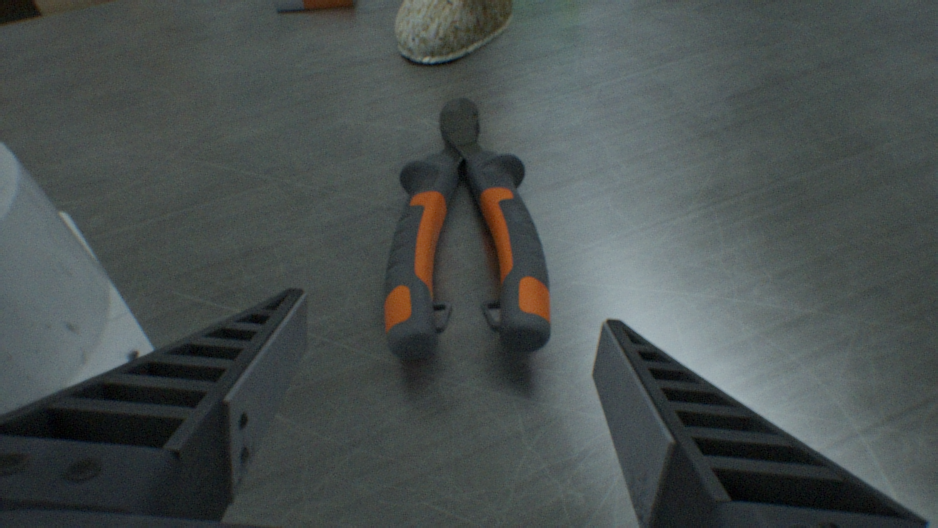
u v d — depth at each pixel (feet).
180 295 0.943
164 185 1.127
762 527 0.288
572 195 1.028
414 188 0.972
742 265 0.901
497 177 0.965
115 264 0.998
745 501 0.339
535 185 1.052
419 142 1.158
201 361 0.389
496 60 1.333
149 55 1.460
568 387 0.787
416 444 0.750
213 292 0.942
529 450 0.735
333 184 1.094
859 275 0.873
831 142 1.069
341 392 0.807
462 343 0.845
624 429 0.442
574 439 0.740
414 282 0.803
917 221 0.933
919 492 0.672
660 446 0.370
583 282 0.901
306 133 1.204
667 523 0.357
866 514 0.323
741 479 0.334
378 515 0.697
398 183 1.082
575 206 1.010
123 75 1.406
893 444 0.709
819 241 0.921
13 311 0.727
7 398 0.753
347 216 1.035
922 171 1.004
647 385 0.415
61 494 0.267
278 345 0.450
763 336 0.817
